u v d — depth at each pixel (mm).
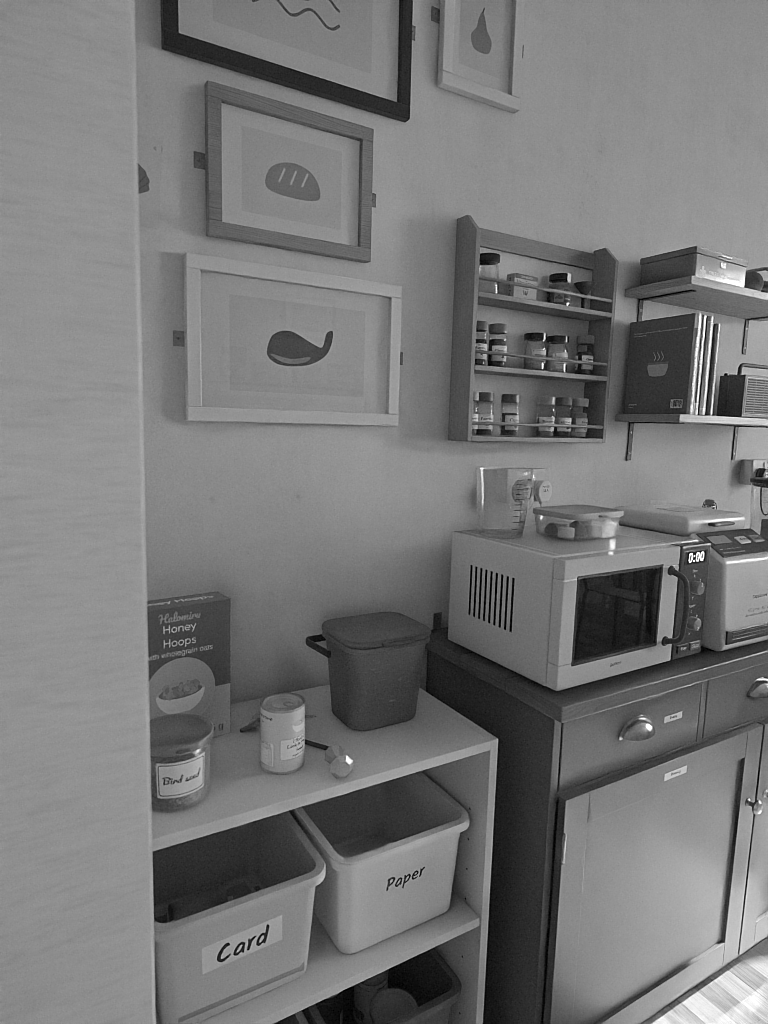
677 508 1629
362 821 1446
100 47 497
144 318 1142
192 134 1143
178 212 1148
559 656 1162
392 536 1468
